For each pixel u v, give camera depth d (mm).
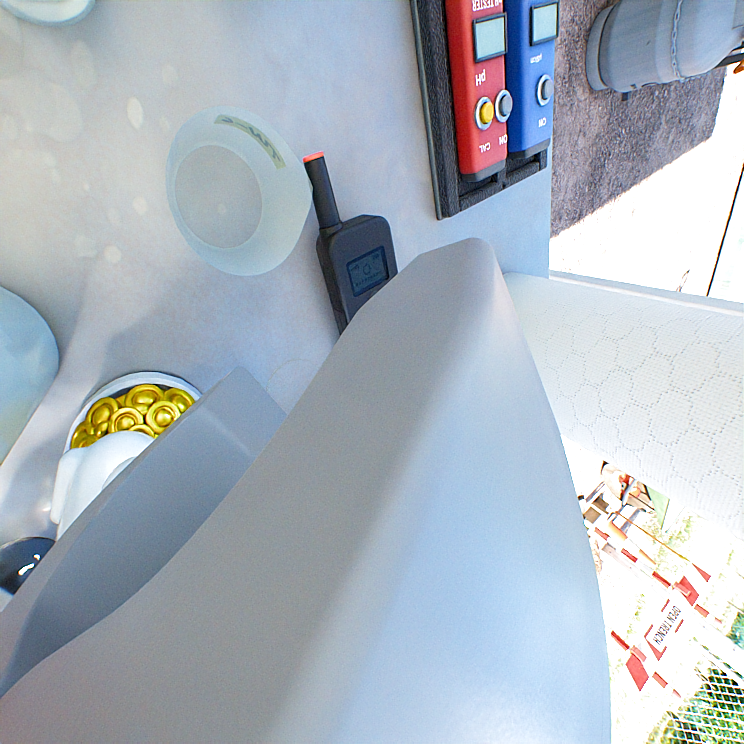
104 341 178
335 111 206
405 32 214
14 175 145
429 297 50
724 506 183
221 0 164
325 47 193
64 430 180
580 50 1357
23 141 144
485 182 271
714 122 2151
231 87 176
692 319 207
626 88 1350
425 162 249
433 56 213
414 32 216
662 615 2139
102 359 180
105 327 177
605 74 1353
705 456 183
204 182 181
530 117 248
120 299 177
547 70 243
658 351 205
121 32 150
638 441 211
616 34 1254
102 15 145
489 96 223
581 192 1629
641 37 1197
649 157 1862
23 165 146
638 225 2015
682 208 2264
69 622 55
